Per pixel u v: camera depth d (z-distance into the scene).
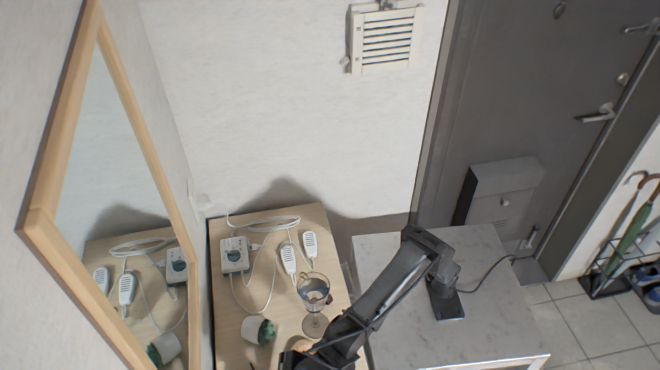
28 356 0.357
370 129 1.364
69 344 0.426
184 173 1.218
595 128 1.824
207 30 1.043
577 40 1.488
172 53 1.065
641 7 1.448
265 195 1.472
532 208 2.143
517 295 1.283
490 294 1.286
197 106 1.181
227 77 1.140
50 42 0.495
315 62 1.162
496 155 1.814
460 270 1.207
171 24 1.016
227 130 1.256
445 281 1.140
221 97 1.177
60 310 0.420
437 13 1.136
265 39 1.089
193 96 1.158
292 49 1.122
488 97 1.584
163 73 1.096
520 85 1.575
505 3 1.334
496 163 1.830
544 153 1.869
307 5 1.051
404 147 1.449
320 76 1.195
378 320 0.825
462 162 1.801
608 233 2.145
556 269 2.312
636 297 2.323
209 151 1.295
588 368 2.087
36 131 0.430
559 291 2.347
